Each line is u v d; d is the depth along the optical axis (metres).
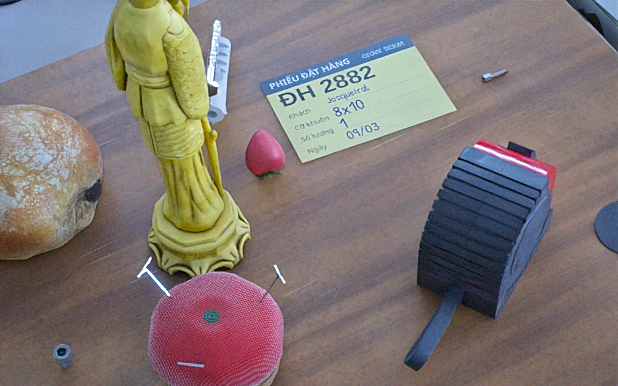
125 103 0.775
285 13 0.817
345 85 0.777
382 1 0.821
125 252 0.707
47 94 0.782
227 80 0.784
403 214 0.716
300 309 0.680
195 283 0.639
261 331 0.621
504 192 0.628
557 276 0.686
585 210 0.712
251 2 0.825
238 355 0.613
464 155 0.644
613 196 0.718
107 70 0.793
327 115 0.762
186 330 0.619
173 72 0.569
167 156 0.623
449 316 0.653
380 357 0.660
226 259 0.694
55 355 0.652
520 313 0.673
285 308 0.680
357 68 0.785
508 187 0.629
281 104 0.769
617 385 0.645
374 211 0.718
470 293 0.655
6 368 0.664
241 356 0.614
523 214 0.621
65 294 0.691
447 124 0.755
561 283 0.683
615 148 0.739
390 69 0.783
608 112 0.756
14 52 1.815
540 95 0.766
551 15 0.807
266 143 0.720
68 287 0.694
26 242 0.683
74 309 0.685
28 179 0.674
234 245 0.698
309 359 0.661
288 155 0.745
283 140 0.752
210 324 0.620
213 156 0.660
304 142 0.750
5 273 0.701
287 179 0.734
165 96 0.586
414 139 0.749
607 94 0.765
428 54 0.790
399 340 0.666
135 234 0.714
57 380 0.659
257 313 0.627
